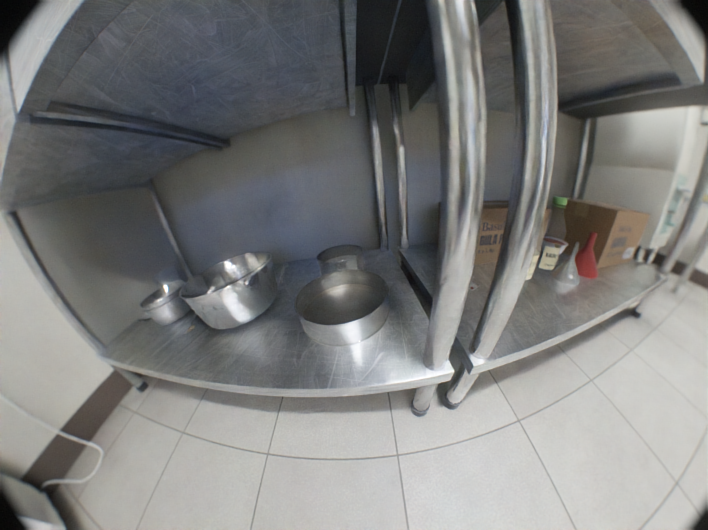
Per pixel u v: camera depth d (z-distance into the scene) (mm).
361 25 193
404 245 659
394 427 313
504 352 221
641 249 321
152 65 85
